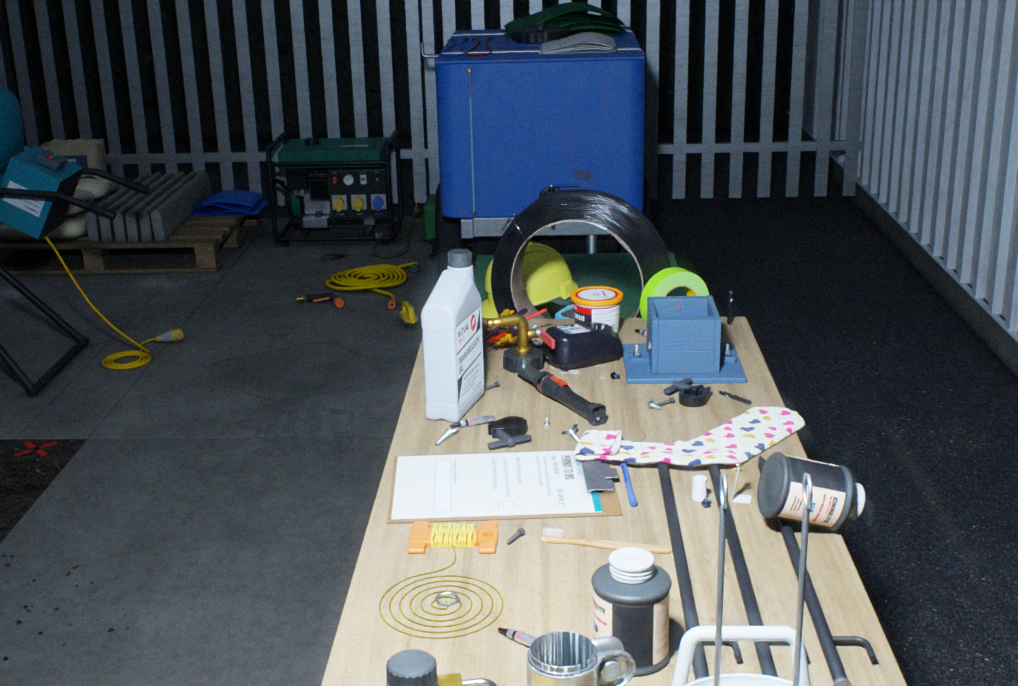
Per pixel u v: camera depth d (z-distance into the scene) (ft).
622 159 16.730
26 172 15.259
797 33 22.493
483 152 16.791
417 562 5.619
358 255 21.199
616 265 12.796
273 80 23.229
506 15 22.639
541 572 5.507
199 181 22.636
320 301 18.897
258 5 29.835
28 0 30.061
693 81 29.918
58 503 12.858
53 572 11.547
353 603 5.313
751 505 6.035
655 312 7.607
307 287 19.580
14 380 16.174
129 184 16.274
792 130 23.062
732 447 6.585
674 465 6.471
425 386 7.043
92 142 23.165
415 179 23.708
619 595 4.670
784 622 5.083
